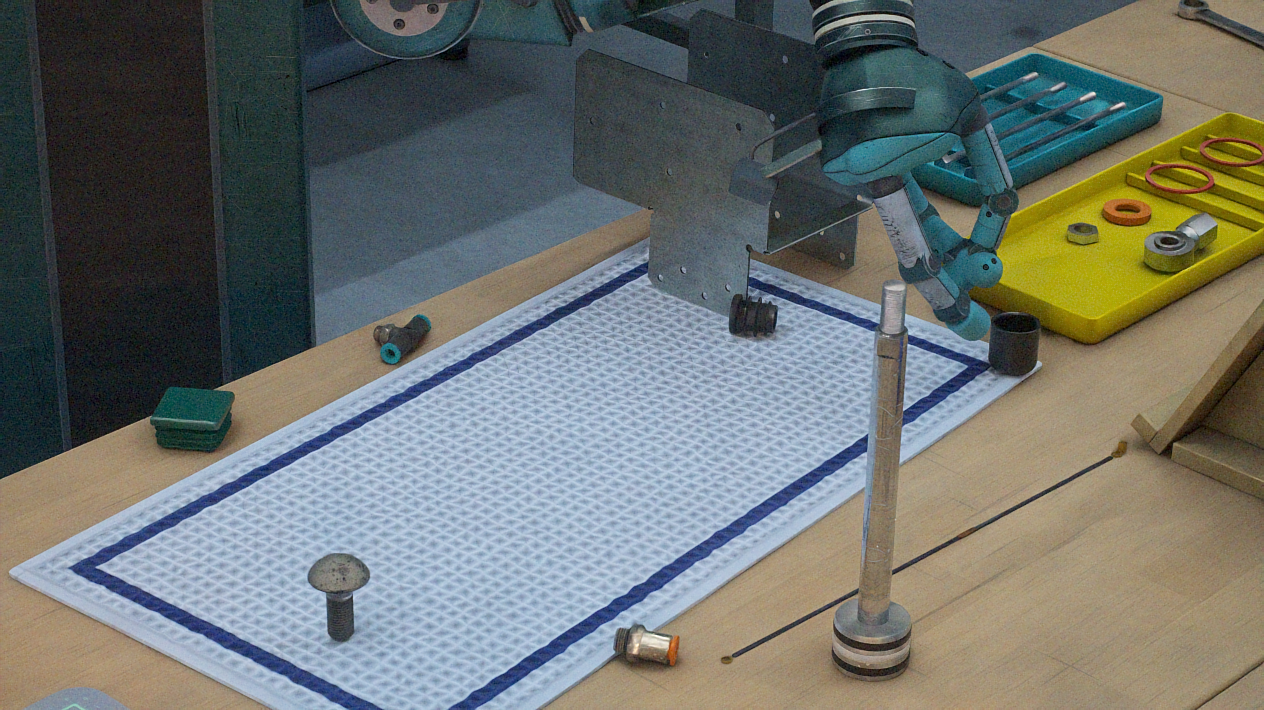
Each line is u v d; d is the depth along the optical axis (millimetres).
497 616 1503
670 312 1812
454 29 1707
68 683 1446
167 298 2000
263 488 1613
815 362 1758
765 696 1447
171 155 1951
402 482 1622
